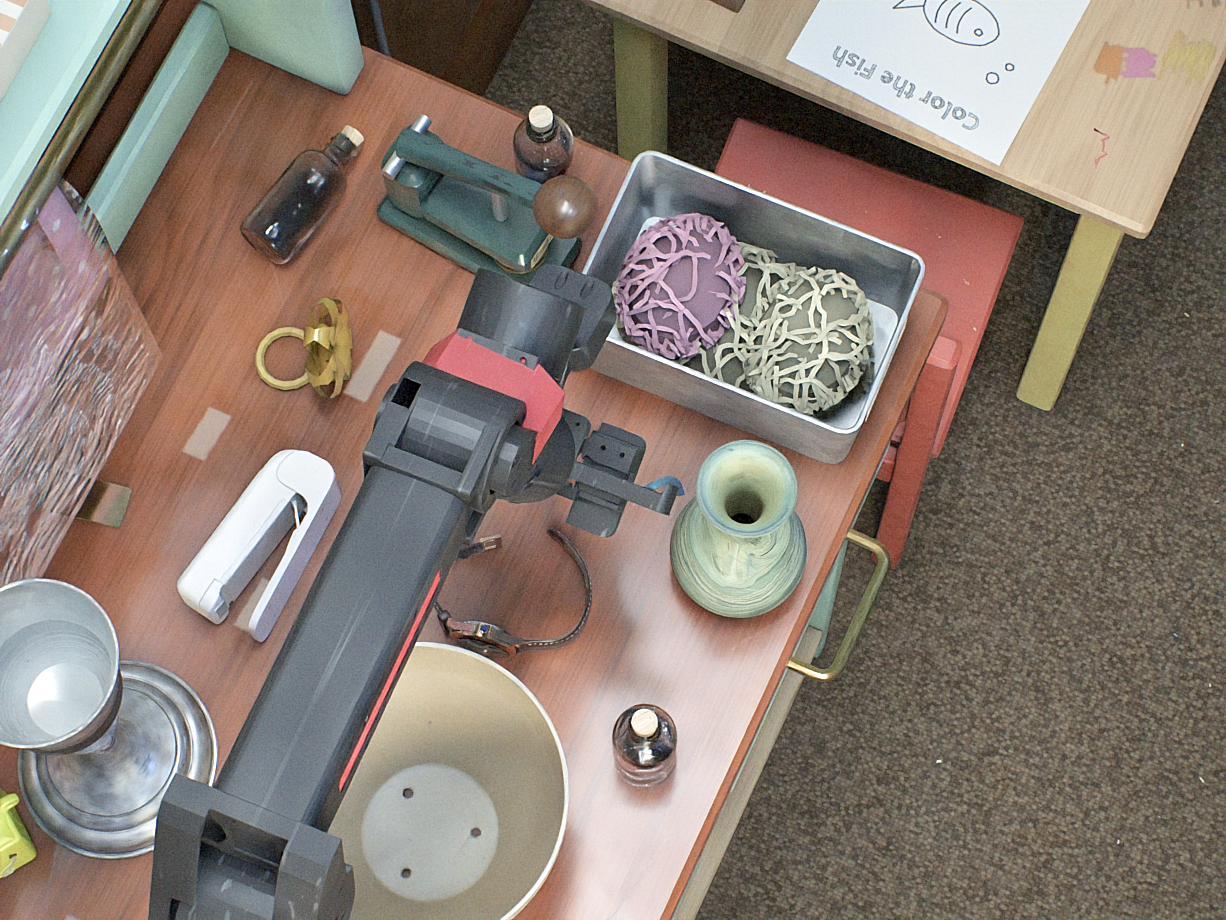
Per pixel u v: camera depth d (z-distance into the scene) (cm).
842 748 262.5
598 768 170.5
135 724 168.0
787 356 171.9
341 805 167.5
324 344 173.2
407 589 131.9
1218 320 276.3
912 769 261.9
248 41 183.5
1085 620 266.5
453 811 169.1
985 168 225.6
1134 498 270.4
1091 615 266.6
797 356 172.0
